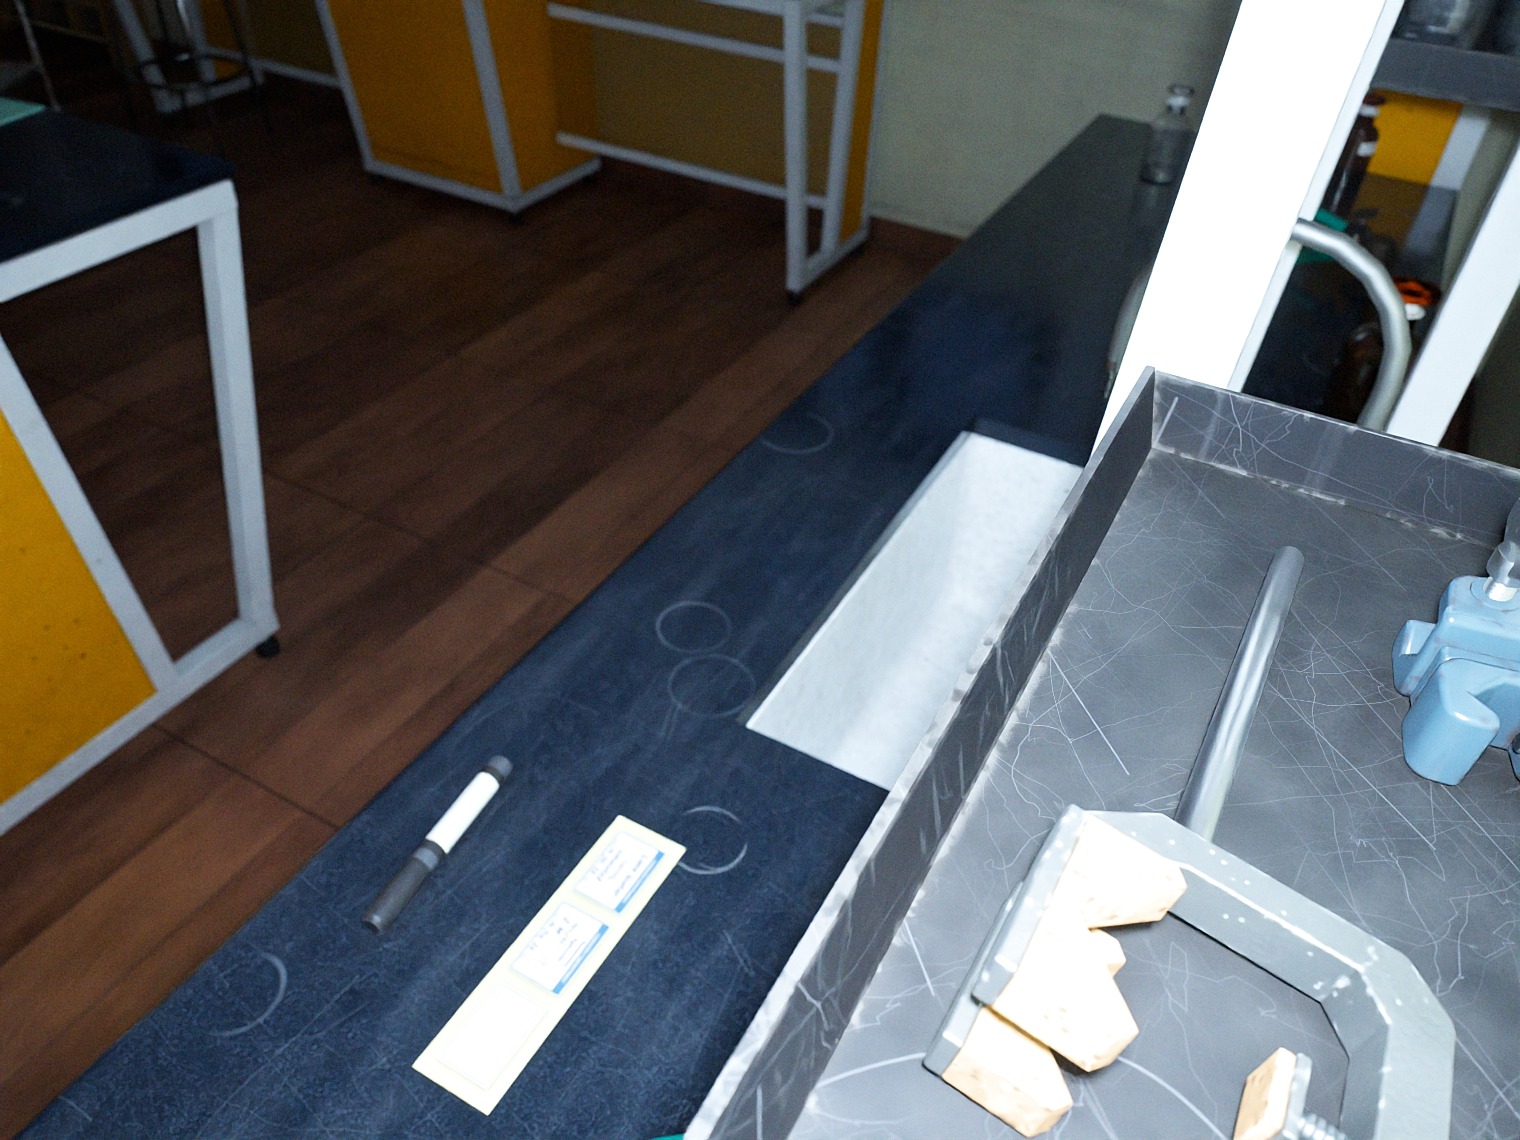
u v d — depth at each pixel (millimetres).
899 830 264
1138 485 426
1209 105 374
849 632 960
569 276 3152
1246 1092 233
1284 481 427
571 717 782
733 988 630
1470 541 405
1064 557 356
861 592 954
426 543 2209
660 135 3249
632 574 904
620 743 766
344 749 1797
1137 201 1575
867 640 1019
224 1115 565
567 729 773
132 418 2508
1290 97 361
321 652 1964
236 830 1668
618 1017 614
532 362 2773
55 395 2569
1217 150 380
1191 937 275
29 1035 1417
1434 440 944
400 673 1932
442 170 3429
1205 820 276
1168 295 415
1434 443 946
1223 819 304
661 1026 611
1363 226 1309
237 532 1812
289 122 4025
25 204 1414
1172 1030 256
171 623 2005
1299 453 418
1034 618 337
